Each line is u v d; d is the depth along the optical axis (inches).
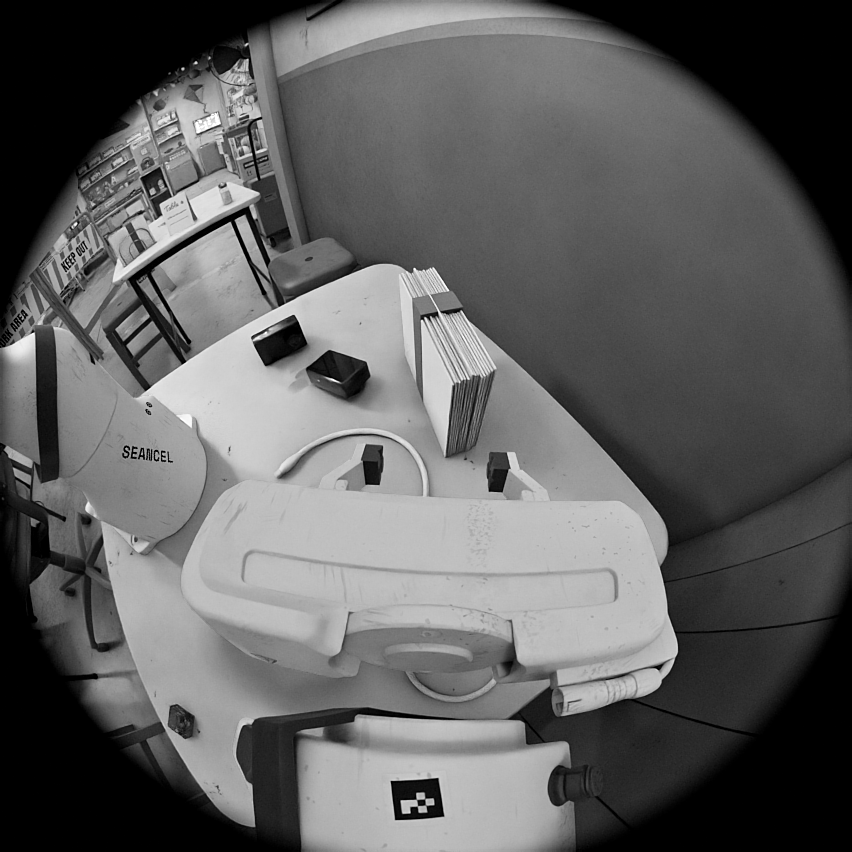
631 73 7.57
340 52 18.54
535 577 4.24
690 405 19.31
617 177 13.85
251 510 4.76
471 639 3.28
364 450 6.86
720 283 12.71
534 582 4.17
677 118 7.99
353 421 13.47
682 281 14.95
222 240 82.47
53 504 35.60
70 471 5.77
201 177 168.36
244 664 8.40
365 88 21.72
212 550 3.85
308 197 51.24
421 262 37.56
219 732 6.70
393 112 22.50
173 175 137.19
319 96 27.09
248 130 42.15
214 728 6.75
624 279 18.62
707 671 9.76
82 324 67.81
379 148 28.14
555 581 4.17
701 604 15.32
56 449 4.94
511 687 8.45
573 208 18.07
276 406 13.84
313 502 5.06
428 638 3.28
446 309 9.87
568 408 32.00
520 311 29.61
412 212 32.31
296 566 4.15
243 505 4.81
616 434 27.98
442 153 22.95
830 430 9.25
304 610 3.20
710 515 21.59
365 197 37.22
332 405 13.87
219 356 15.57
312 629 3.02
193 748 5.98
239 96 97.31
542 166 17.34
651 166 11.56
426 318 9.92
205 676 7.86
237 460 12.46
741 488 17.64
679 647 13.70
